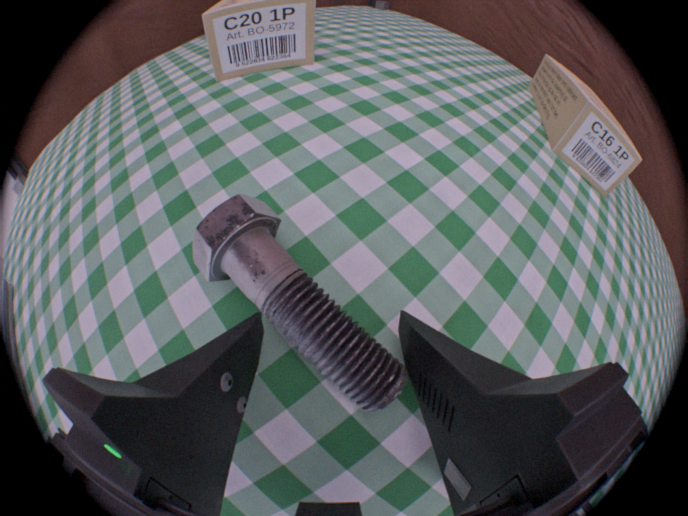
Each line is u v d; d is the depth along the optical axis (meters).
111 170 0.137
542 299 0.119
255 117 0.161
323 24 0.294
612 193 0.192
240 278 0.086
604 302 0.122
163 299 0.103
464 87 0.217
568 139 0.164
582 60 0.192
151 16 0.173
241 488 0.071
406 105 0.181
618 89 0.159
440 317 0.112
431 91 0.199
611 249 0.147
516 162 0.168
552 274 0.127
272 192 0.133
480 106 0.201
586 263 0.135
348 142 0.154
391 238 0.126
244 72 0.190
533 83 0.254
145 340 0.094
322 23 0.298
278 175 0.138
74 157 0.147
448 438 0.057
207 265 0.086
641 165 0.202
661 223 0.192
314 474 0.079
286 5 0.134
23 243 0.097
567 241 0.140
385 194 0.138
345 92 0.182
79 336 0.085
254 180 0.136
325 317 0.083
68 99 0.154
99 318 0.093
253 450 0.081
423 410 0.074
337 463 0.082
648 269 0.149
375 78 0.199
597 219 0.159
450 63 0.251
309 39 0.176
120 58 0.198
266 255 0.087
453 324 0.111
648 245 0.171
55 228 0.110
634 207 0.200
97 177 0.134
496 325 0.111
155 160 0.141
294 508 0.070
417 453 0.085
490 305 0.116
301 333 0.081
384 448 0.086
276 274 0.085
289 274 0.087
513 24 0.258
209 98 0.175
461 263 0.124
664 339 0.108
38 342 0.071
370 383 0.078
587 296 0.123
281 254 0.091
